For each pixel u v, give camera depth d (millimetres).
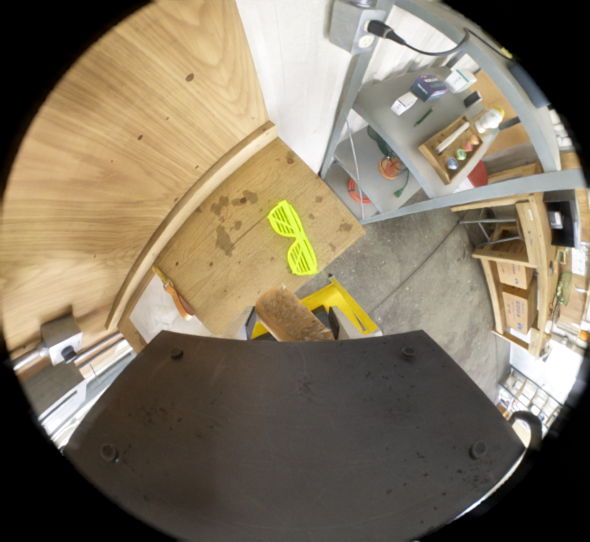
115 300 336
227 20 52
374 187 733
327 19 100
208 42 72
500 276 1047
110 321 347
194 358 60
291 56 174
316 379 55
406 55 238
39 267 71
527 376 947
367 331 492
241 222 351
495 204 704
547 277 400
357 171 665
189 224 353
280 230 352
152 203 244
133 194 190
